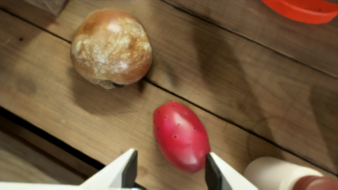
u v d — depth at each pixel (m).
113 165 0.097
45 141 0.924
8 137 0.359
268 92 0.307
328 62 0.316
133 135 0.296
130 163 0.105
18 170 0.347
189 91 0.309
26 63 0.322
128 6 0.342
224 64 0.318
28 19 0.339
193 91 0.309
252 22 0.333
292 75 0.313
